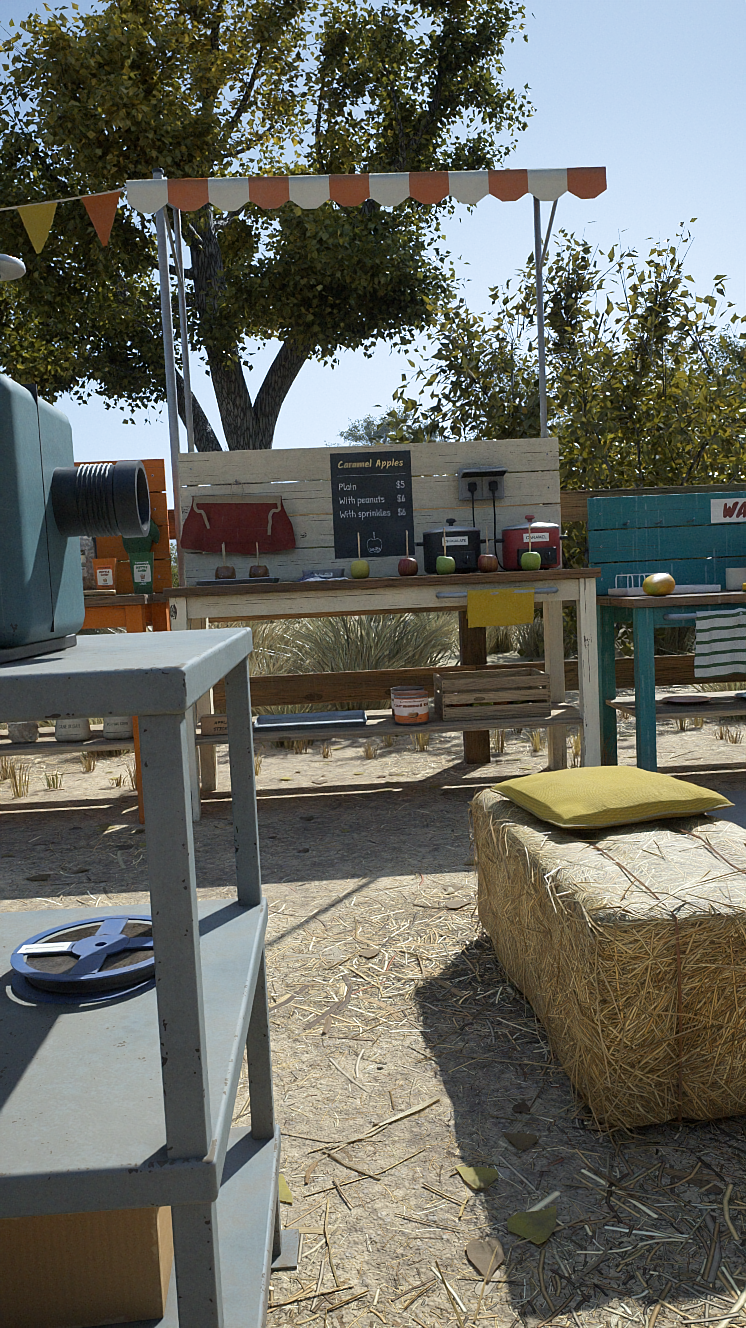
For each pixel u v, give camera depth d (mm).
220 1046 819
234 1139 1203
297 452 4013
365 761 4543
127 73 16186
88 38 17400
